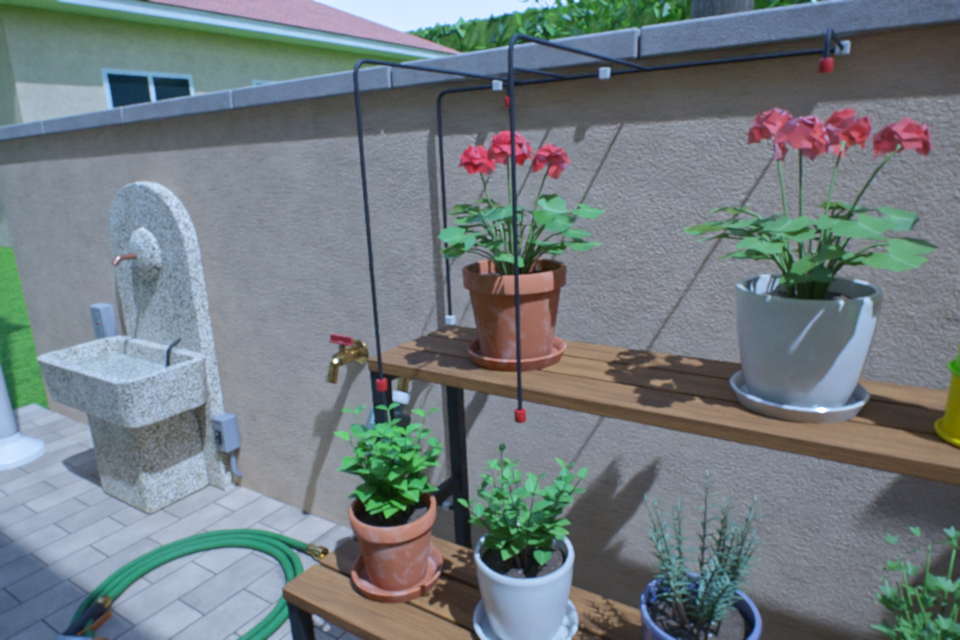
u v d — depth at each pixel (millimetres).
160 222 1716
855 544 963
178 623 1328
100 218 1975
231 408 1819
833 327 663
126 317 1943
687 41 909
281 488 1776
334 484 1638
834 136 716
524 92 1087
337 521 1669
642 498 1149
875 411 722
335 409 1564
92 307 2058
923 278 835
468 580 898
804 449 667
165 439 1761
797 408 695
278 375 1658
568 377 878
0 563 1557
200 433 1857
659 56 939
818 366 681
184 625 1322
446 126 1190
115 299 2043
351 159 1340
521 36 636
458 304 1275
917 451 626
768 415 722
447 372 921
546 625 743
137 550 1591
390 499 843
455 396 1186
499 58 1078
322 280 1479
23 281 2411
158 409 1616
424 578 897
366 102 1282
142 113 1688
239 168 1548
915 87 791
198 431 1847
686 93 944
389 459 821
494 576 727
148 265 1758
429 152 1226
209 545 1573
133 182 1823
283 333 1605
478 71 1106
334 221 1412
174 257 1719
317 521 1689
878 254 616
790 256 689
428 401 1384
